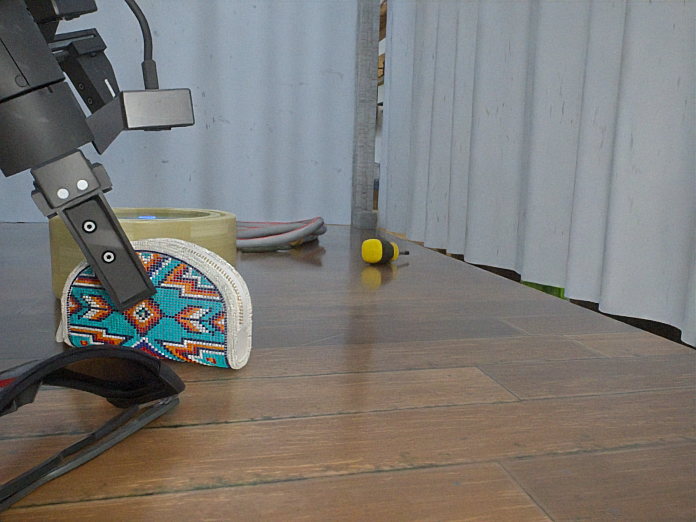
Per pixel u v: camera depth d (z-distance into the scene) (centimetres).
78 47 52.8
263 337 42.1
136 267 34.7
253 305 51.8
